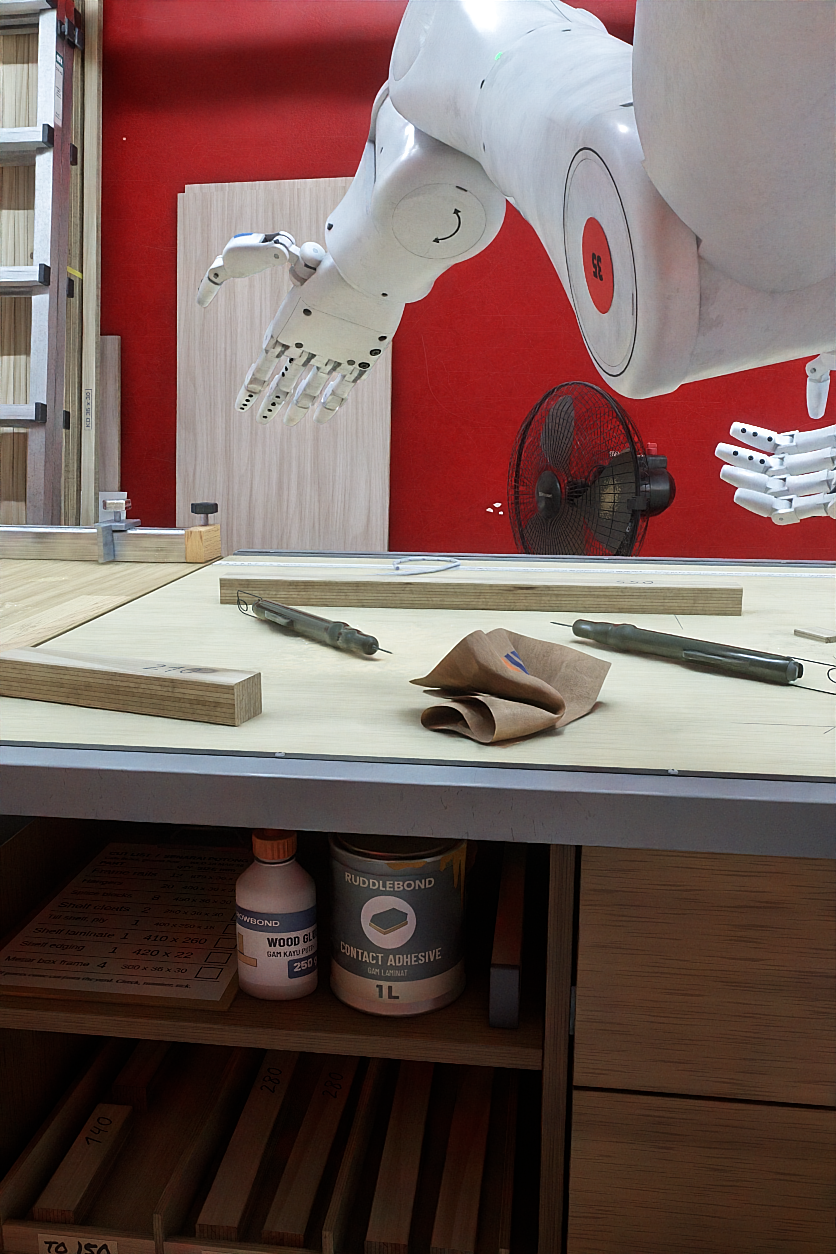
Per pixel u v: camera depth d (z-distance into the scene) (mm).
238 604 1118
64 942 939
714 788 602
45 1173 987
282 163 2870
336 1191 912
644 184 301
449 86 516
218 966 900
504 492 2937
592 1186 790
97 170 2815
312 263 700
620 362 343
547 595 1122
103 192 2974
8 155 2694
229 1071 1075
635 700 793
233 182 2903
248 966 852
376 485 2864
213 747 683
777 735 711
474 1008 845
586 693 768
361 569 1403
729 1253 787
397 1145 1000
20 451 2817
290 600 1152
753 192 275
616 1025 761
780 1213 775
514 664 763
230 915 989
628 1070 767
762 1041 750
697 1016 752
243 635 1008
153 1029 831
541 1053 793
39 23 2617
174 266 2979
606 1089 776
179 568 1407
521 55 458
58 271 2664
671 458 2838
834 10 229
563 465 2350
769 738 705
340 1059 1130
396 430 2958
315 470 2892
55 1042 1069
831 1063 746
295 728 723
